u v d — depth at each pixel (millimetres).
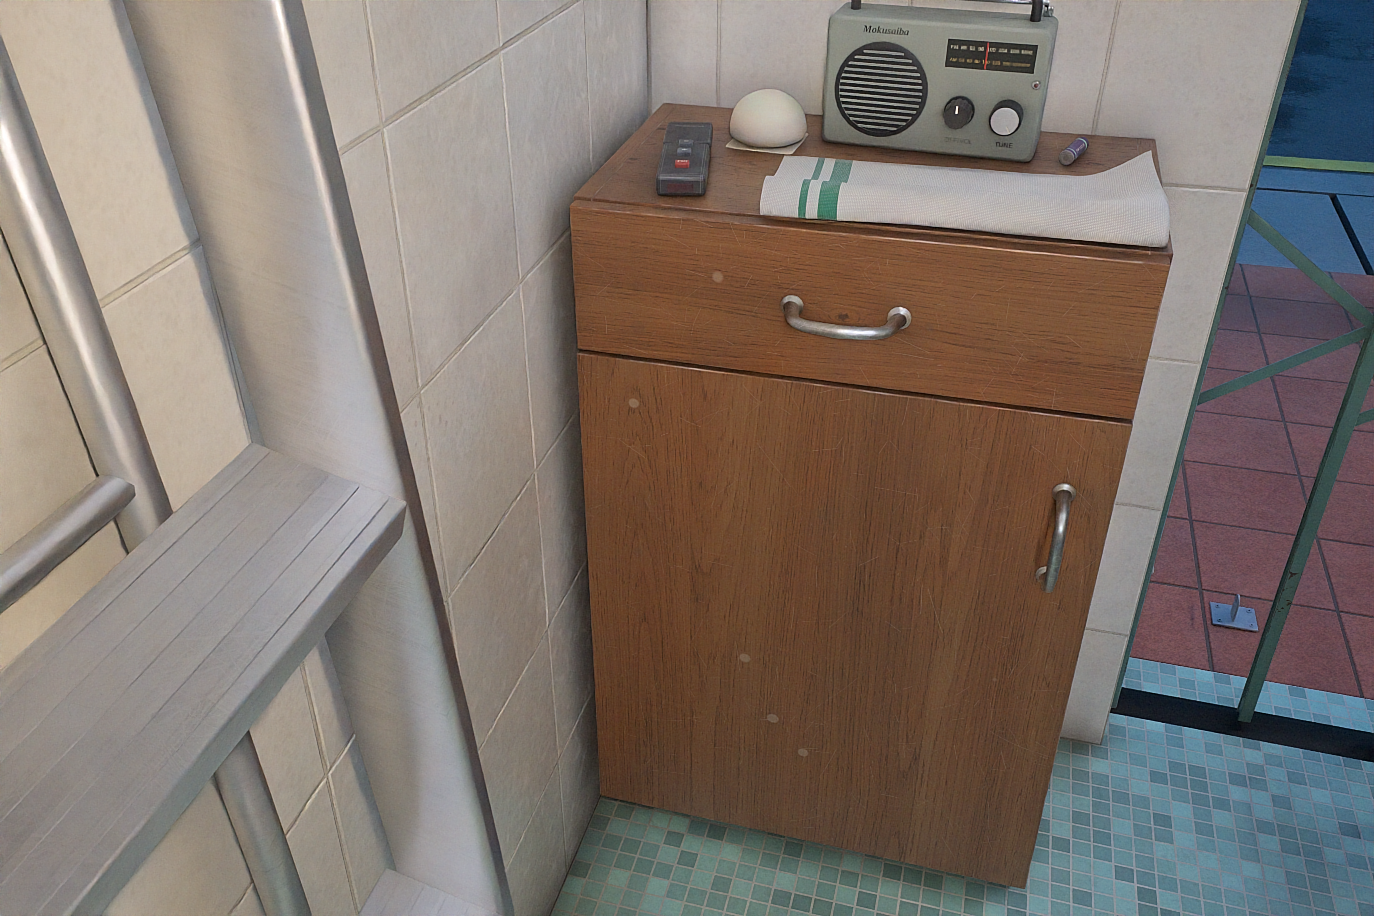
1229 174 1239
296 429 549
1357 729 1704
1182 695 1760
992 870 1391
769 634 1295
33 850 384
